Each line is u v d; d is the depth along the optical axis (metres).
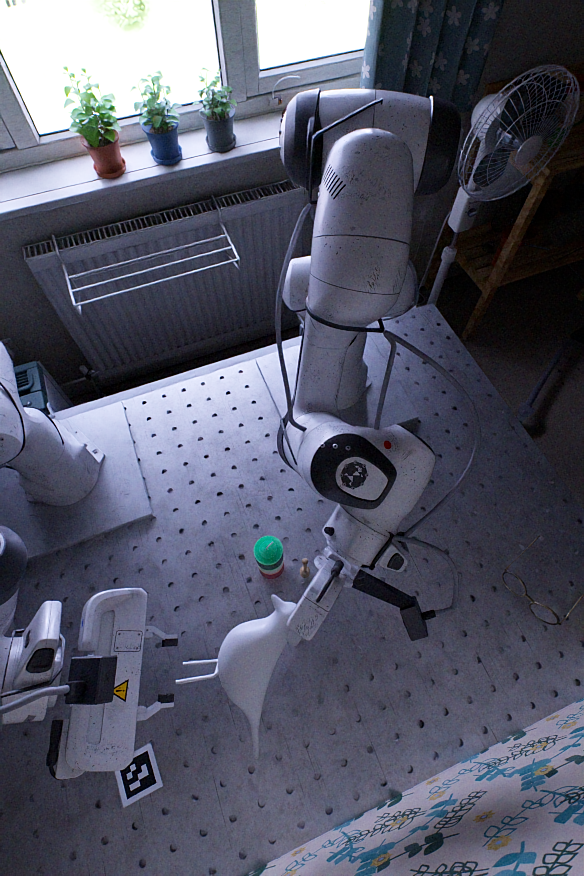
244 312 1.898
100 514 1.022
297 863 0.701
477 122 1.214
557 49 1.574
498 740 0.841
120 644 0.579
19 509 1.027
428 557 0.997
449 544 1.011
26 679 0.496
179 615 0.941
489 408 1.176
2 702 0.489
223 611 0.944
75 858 0.770
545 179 1.488
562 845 0.442
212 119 1.357
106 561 0.992
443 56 1.325
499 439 1.134
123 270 1.516
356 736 0.843
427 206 1.915
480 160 1.334
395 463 0.580
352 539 0.596
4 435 0.711
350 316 0.527
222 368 1.237
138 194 1.426
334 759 0.827
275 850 0.768
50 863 0.759
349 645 0.915
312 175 0.541
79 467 1.002
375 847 0.630
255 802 0.798
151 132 1.323
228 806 0.795
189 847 0.769
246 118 1.496
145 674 0.890
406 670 0.894
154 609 0.946
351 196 0.470
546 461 1.106
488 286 1.906
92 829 0.780
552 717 0.840
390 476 0.564
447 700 0.871
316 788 0.807
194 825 0.783
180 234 1.489
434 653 0.908
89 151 1.287
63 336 1.757
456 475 1.088
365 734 0.845
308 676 0.889
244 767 0.821
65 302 1.536
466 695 0.874
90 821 0.785
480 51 1.339
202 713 0.860
